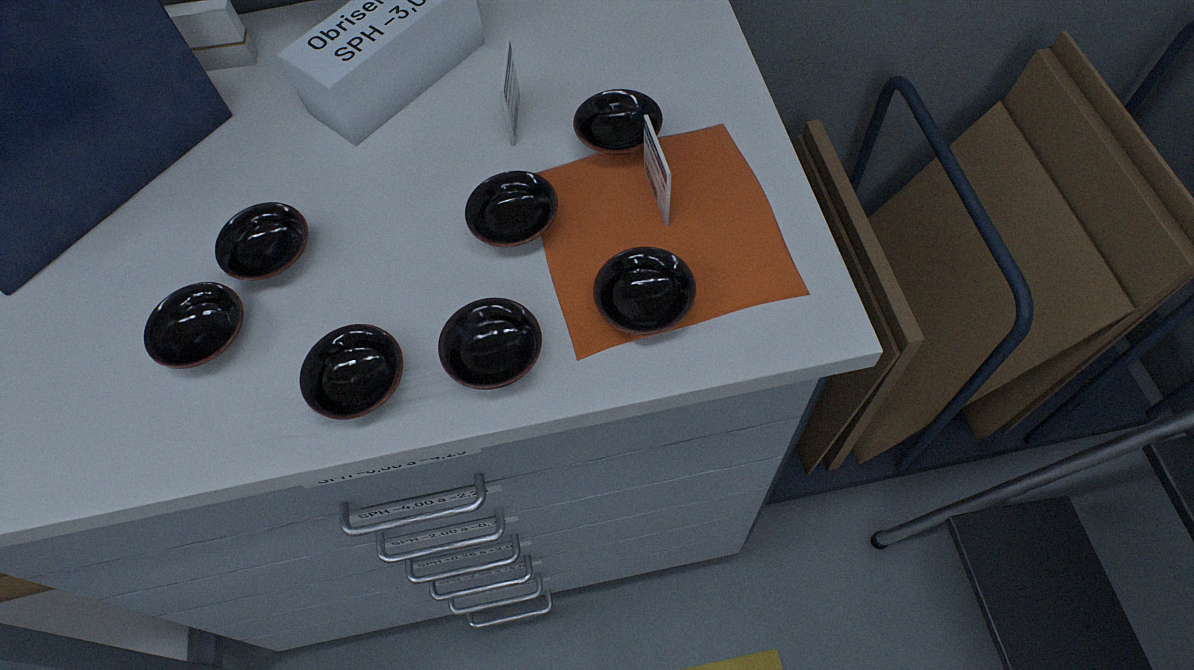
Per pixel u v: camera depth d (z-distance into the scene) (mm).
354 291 720
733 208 734
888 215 1459
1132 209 1056
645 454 818
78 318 728
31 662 858
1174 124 1401
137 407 677
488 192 737
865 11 1137
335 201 776
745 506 1085
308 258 743
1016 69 1309
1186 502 979
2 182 687
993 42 1243
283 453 645
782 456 919
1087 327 1123
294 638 1264
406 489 772
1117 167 1070
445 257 732
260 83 869
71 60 681
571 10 891
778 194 740
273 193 787
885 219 1465
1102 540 1420
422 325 697
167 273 747
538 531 994
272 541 830
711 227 725
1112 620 1136
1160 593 1369
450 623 1432
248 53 869
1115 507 1448
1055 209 1177
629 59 845
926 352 1364
